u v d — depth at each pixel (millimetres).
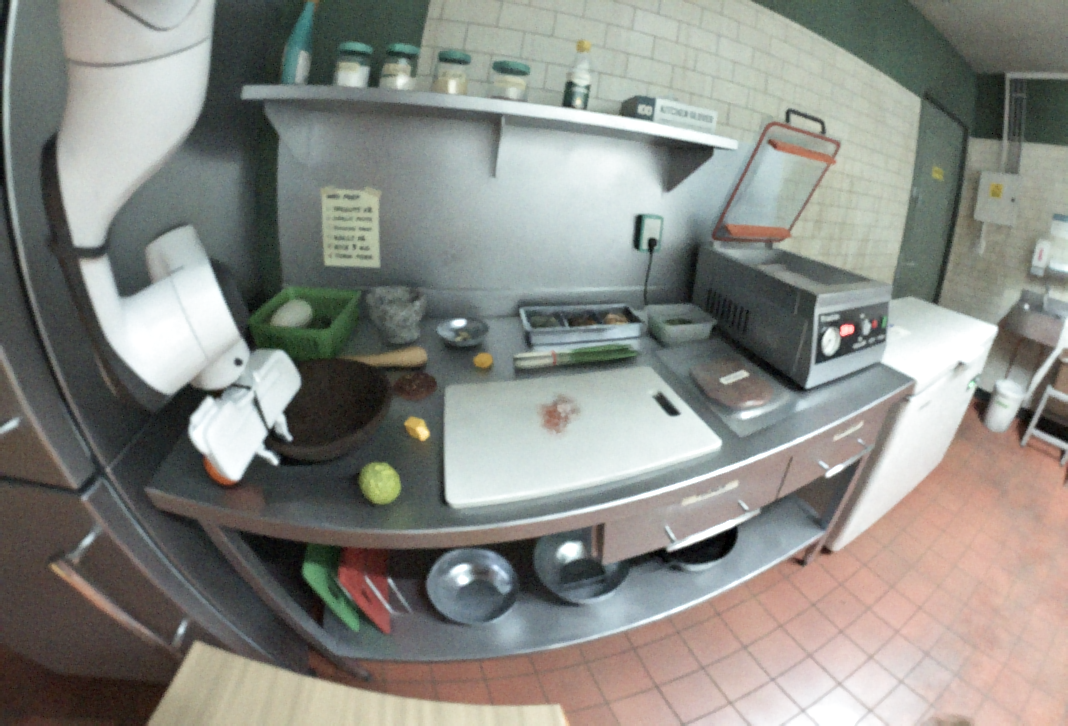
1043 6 1119
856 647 619
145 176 79
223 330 175
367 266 781
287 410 362
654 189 1139
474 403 564
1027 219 1967
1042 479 1187
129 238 163
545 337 856
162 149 86
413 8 711
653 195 1141
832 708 409
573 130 915
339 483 313
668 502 478
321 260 715
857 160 1600
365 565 432
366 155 736
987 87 2189
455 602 543
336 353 581
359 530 263
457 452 441
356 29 651
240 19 372
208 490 158
